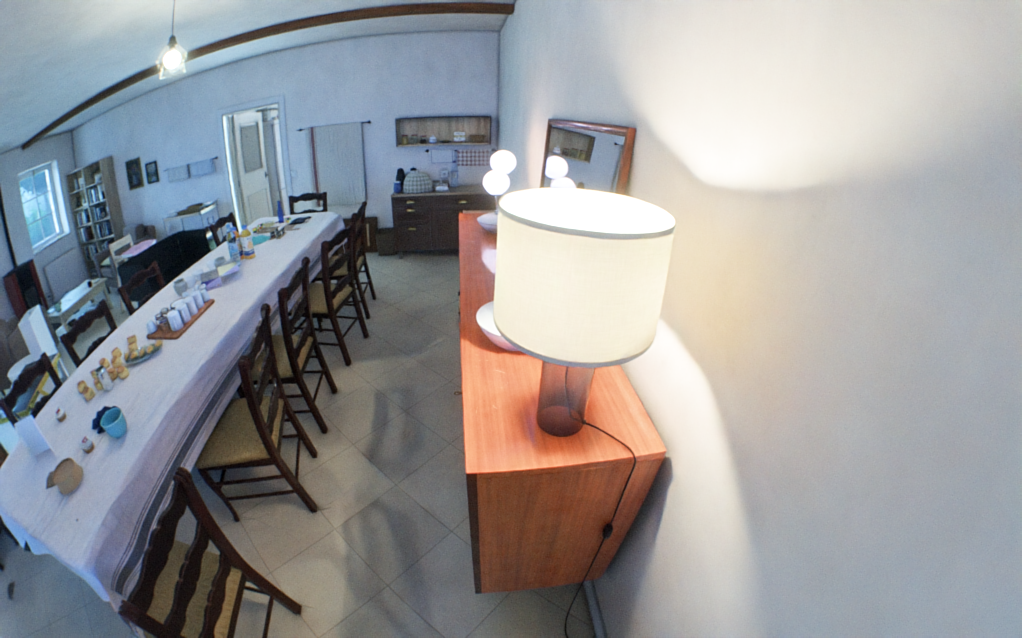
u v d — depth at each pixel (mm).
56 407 932
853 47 249
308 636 1050
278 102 3763
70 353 1195
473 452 781
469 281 1531
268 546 1389
